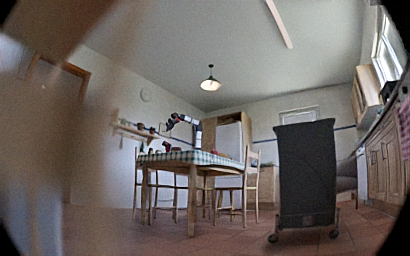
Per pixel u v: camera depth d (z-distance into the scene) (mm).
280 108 4426
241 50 3061
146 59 3359
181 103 4871
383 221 869
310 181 1182
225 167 2132
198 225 2072
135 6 167
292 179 1256
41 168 102
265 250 1036
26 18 246
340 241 855
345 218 1465
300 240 1127
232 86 4217
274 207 3392
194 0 2134
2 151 78
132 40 160
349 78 3349
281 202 1254
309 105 4007
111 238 113
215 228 1901
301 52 2902
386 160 1057
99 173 119
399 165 772
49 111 114
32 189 93
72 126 130
